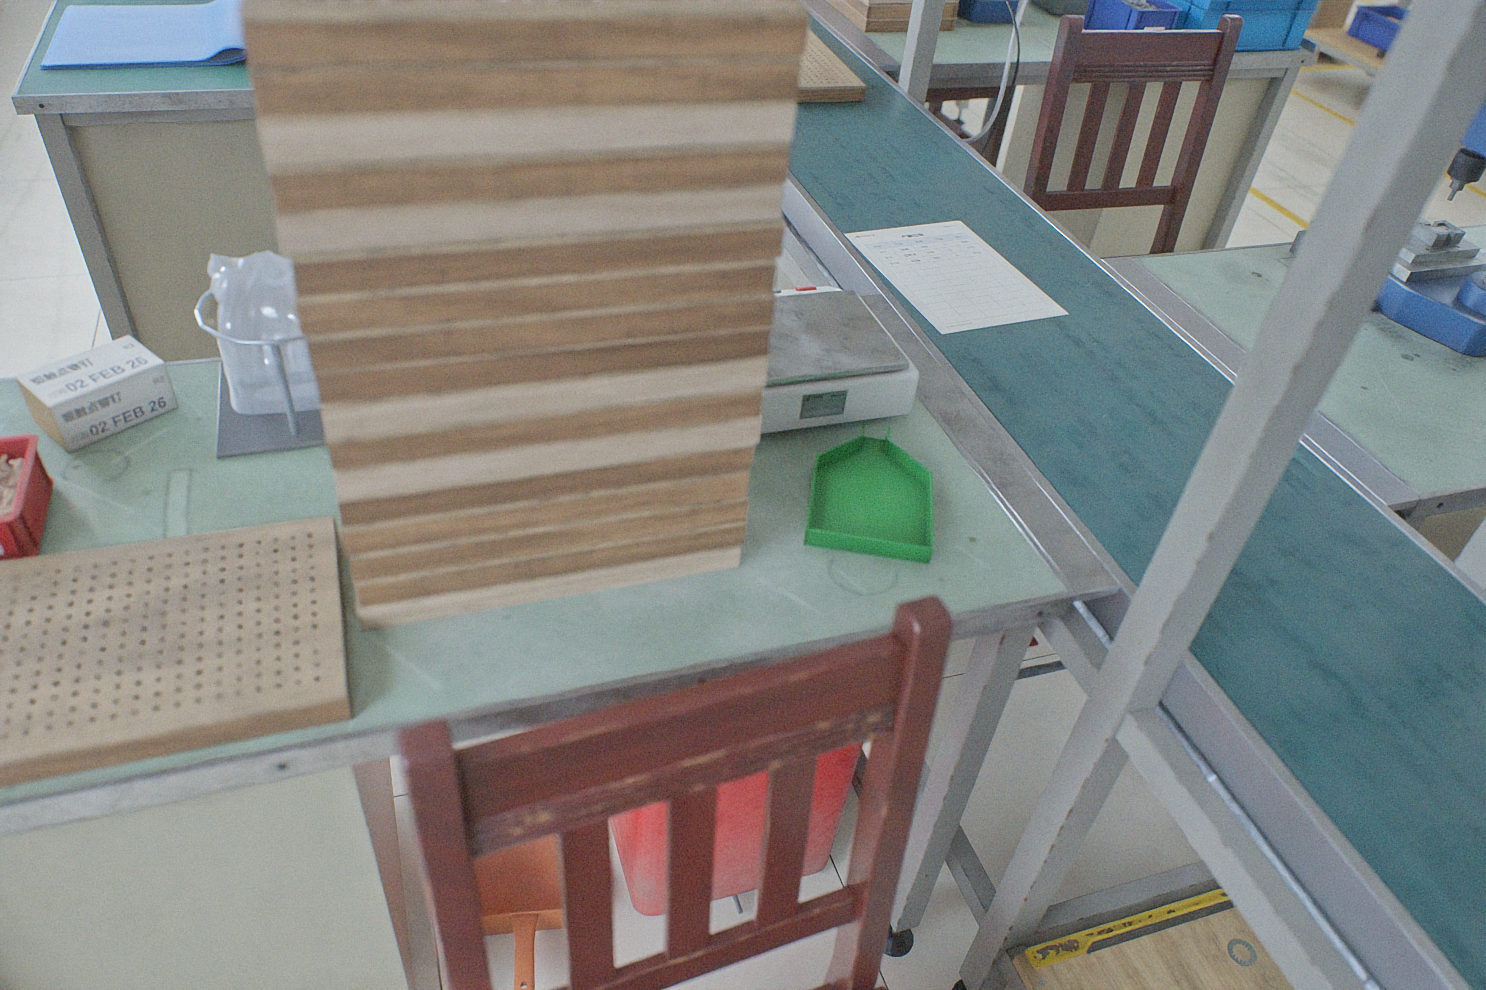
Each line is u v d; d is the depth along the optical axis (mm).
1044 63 2382
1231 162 2817
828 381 1206
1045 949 1345
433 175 715
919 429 1270
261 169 2013
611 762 736
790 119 773
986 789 1791
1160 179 2777
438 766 661
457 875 724
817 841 1540
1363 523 1206
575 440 896
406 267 749
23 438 1028
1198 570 923
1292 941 883
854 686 796
